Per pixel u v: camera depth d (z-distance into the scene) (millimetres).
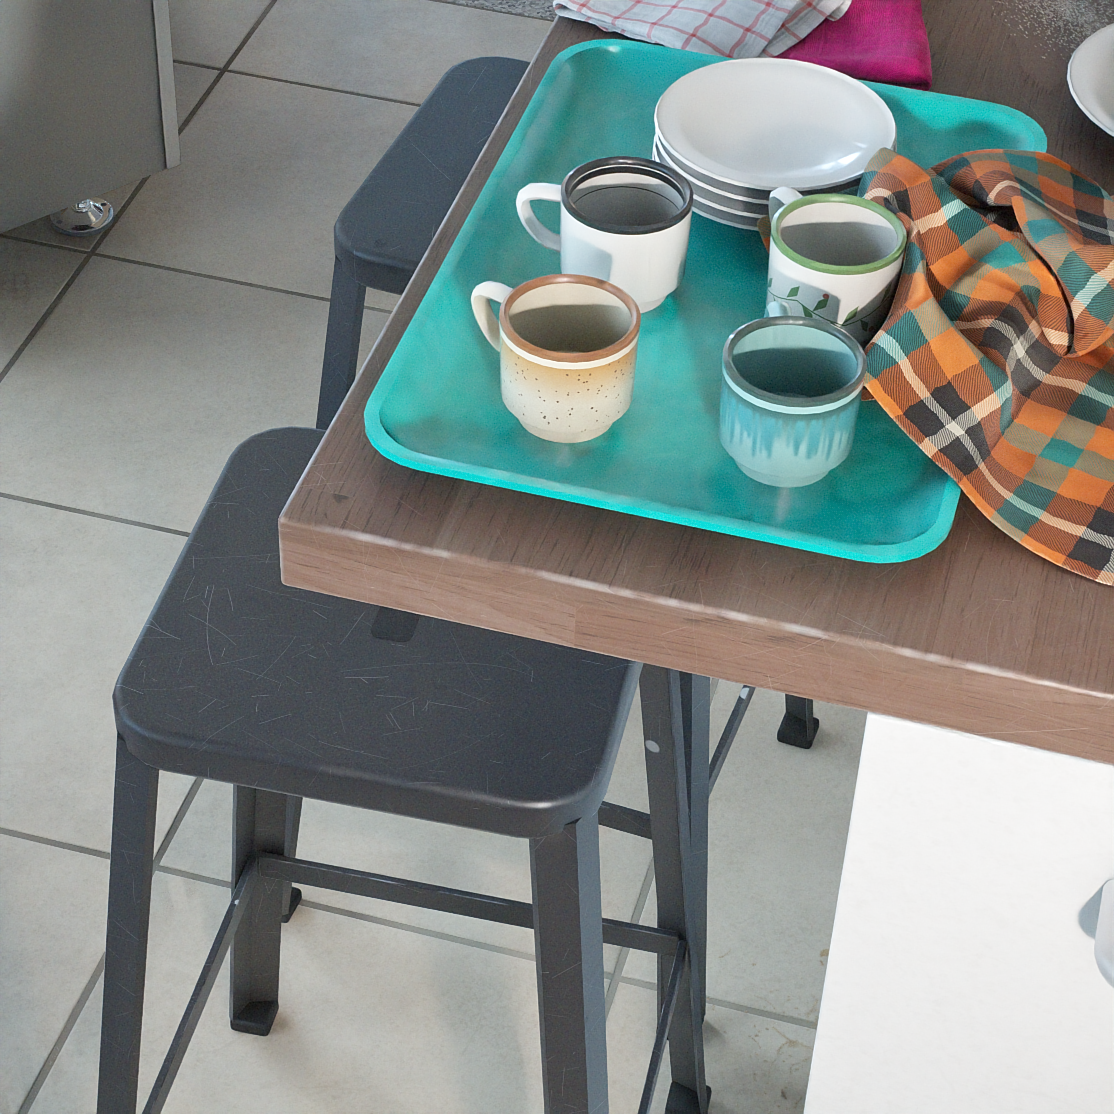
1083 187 1285
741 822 2204
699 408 1160
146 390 2622
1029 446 1150
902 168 1229
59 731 2259
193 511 2485
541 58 1387
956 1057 1205
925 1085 1224
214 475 2526
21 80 2533
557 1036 1437
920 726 1075
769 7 1398
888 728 1080
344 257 1711
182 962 2072
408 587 1105
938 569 1088
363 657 1410
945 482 1102
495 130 1333
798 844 2187
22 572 2412
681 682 1820
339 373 1766
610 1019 2042
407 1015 2039
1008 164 1275
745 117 1284
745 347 1121
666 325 1206
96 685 2303
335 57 3117
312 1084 1987
